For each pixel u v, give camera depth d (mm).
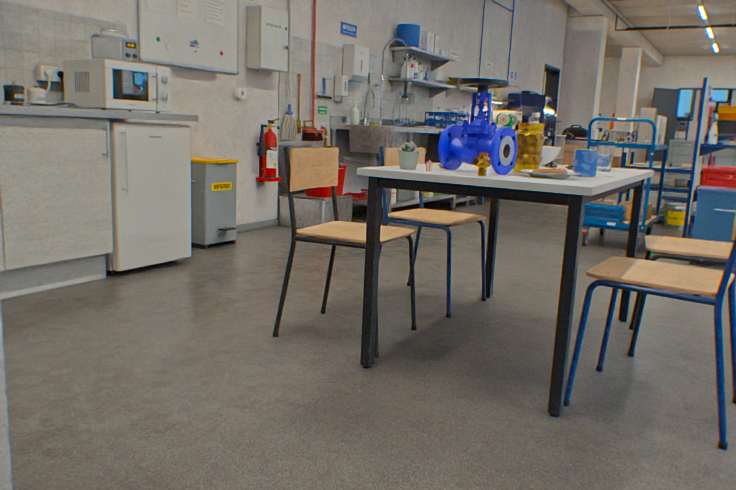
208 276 3718
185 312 3006
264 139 5241
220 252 4411
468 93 9061
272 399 2103
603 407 2157
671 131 20784
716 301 1877
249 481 1617
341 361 2470
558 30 12540
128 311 2982
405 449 1814
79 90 3578
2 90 3466
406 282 3790
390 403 2113
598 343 2826
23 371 2238
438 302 3381
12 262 3042
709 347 2840
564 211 7725
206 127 4806
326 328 2863
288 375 2309
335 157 2907
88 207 3357
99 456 1703
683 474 1746
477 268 4268
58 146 3167
